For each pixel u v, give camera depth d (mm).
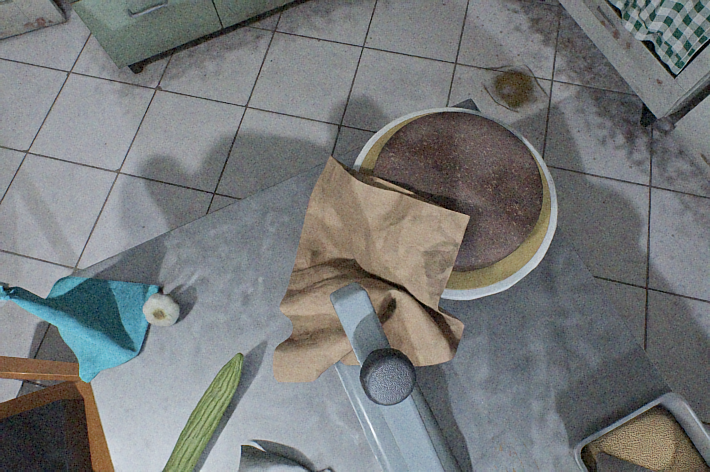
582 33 1842
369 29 1878
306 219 674
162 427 591
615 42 1593
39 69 1855
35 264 1577
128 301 638
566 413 584
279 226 680
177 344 626
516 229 541
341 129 1723
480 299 635
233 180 1664
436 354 541
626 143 1672
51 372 1005
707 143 1489
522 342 615
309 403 596
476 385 598
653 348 1430
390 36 1863
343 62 1826
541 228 579
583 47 1819
